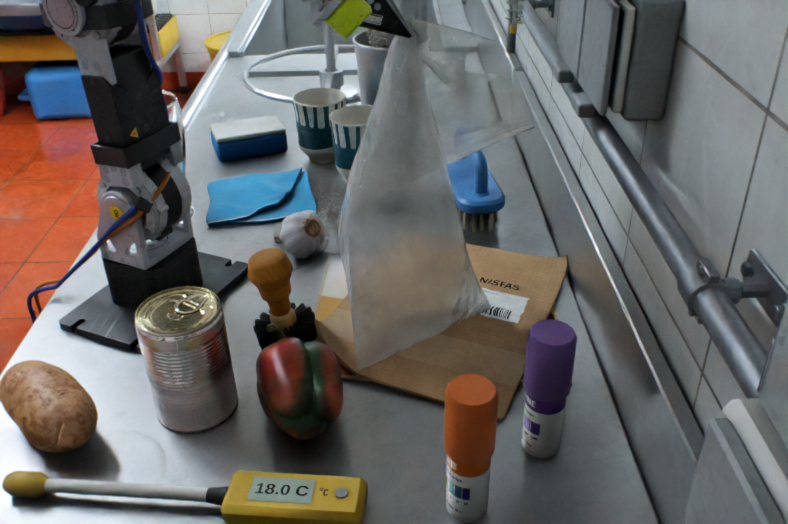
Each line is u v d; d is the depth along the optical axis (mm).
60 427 637
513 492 621
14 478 617
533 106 1114
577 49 694
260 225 1011
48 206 3000
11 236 2801
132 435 684
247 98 1530
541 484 628
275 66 1704
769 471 260
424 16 2021
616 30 589
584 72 670
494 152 1198
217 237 986
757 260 464
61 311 851
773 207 449
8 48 3646
